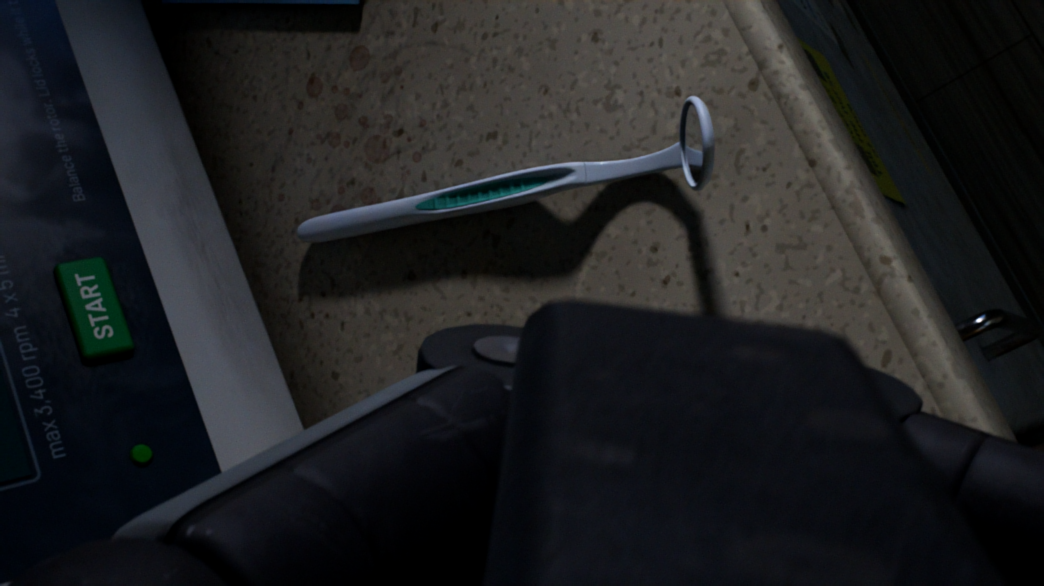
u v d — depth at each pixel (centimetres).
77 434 34.2
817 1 82.4
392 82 40.6
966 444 10.7
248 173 43.7
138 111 41.4
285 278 42.5
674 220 34.9
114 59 41.8
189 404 36.2
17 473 32.9
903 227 60.9
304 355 41.8
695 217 34.5
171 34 46.3
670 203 35.0
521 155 37.7
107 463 34.2
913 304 31.3
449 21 39.5
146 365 36.2
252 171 43.6
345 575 7.9
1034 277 113.7
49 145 38.3
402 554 8.4
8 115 38.1
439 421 9.6
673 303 34.7
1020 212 114.7
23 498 32.7
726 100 34.3
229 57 44.6
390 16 40.8
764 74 33.7
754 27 34.0
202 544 7.5
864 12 123.8
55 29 40.5
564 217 36.8
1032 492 10.2
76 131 39.0
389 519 8.4
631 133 35.8
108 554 7.2
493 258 38.0
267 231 43.1
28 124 38.3
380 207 39.1
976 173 117.0
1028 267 114.0
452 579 9.0
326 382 41.2
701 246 34.4
